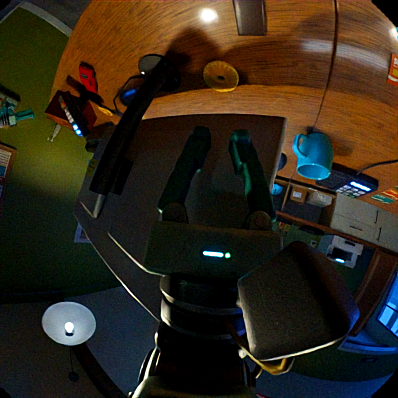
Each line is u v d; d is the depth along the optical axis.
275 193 1.640
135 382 0.708
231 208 0.157
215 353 0.056
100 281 1.824
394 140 0.101
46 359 0.454
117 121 0.591
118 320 1.469
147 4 0.093
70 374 0.465
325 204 1.292
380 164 0.165
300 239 1.587
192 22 0.120
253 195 0.105
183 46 0.169
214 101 0.292
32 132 0.765
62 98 0.300
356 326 0.643
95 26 0.126
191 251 0.077
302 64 0.123
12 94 0.478
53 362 0.476
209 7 0.091
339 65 0.088
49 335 0.360
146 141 0.235
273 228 1.804
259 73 0.176
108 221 0.272
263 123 0.159
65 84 0.332
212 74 0.209
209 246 0.077
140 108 0.234
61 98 0.305
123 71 0.258
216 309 0.058
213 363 0.055
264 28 0.096
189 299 0.059
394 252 0.600
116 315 1.539
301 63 0.122
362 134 0.154
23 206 0.850
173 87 0.279
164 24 0.130
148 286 0.187
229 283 0.065
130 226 0.204
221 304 0.056
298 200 1.451
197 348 0.057
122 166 0.232
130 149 0.292
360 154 0.196
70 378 0.425
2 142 0.559
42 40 0.414
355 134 0.167
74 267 1.429
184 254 0.077
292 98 0.191
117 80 0.296
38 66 0.541
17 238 0.818
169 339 0.059
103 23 0.122
